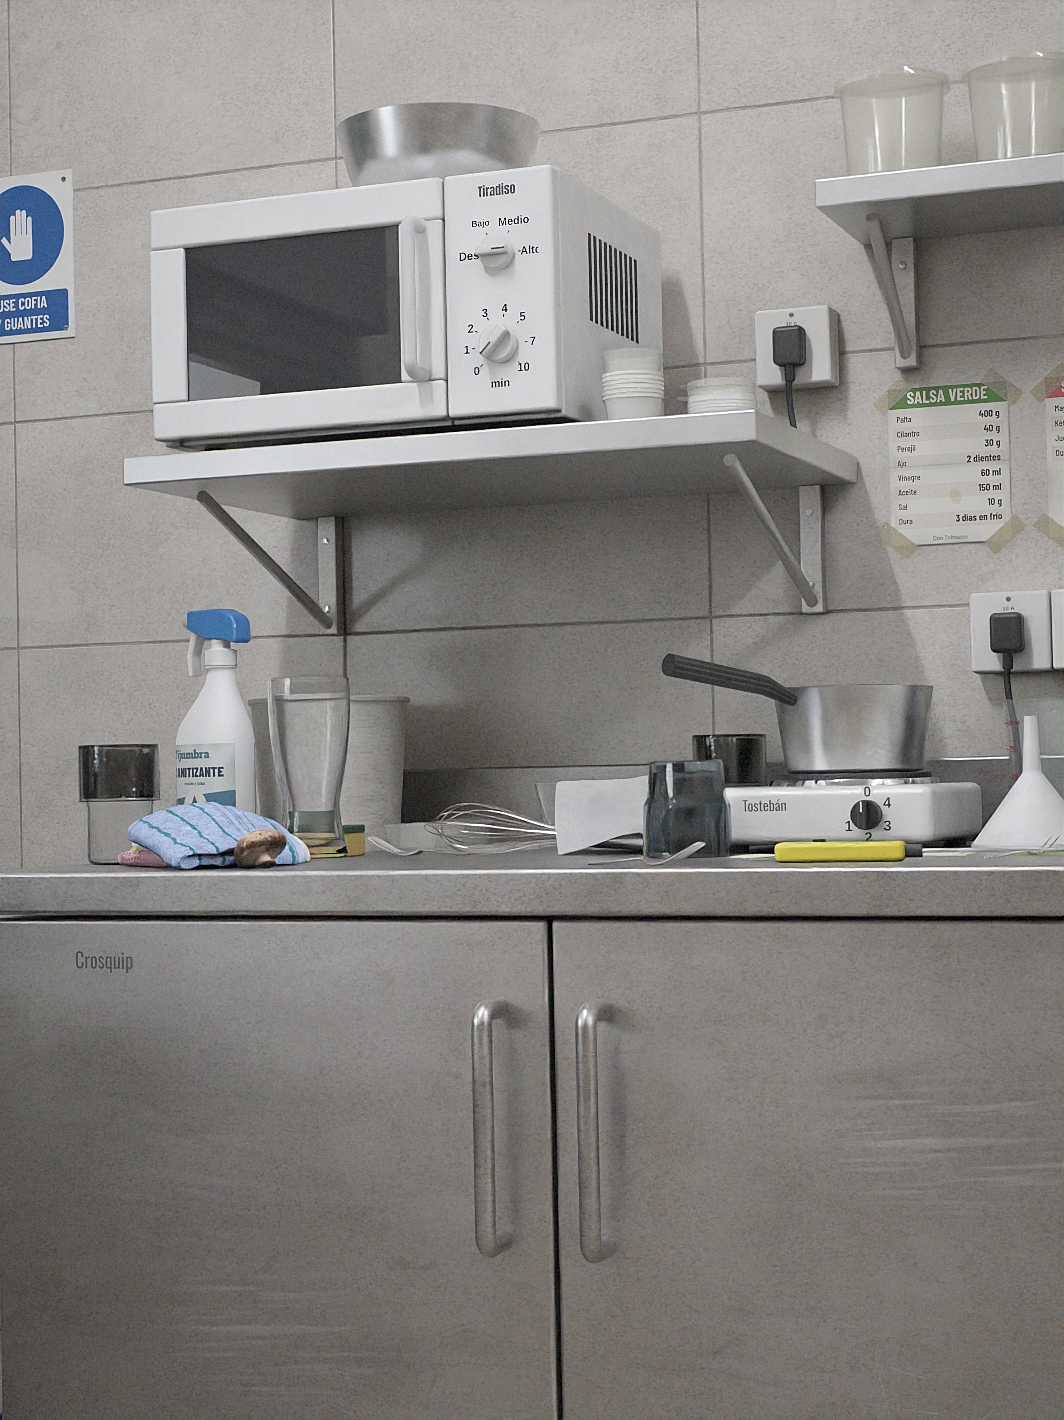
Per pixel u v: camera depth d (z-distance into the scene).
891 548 2.675
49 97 3.075
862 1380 2.000
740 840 2.352
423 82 2.888
